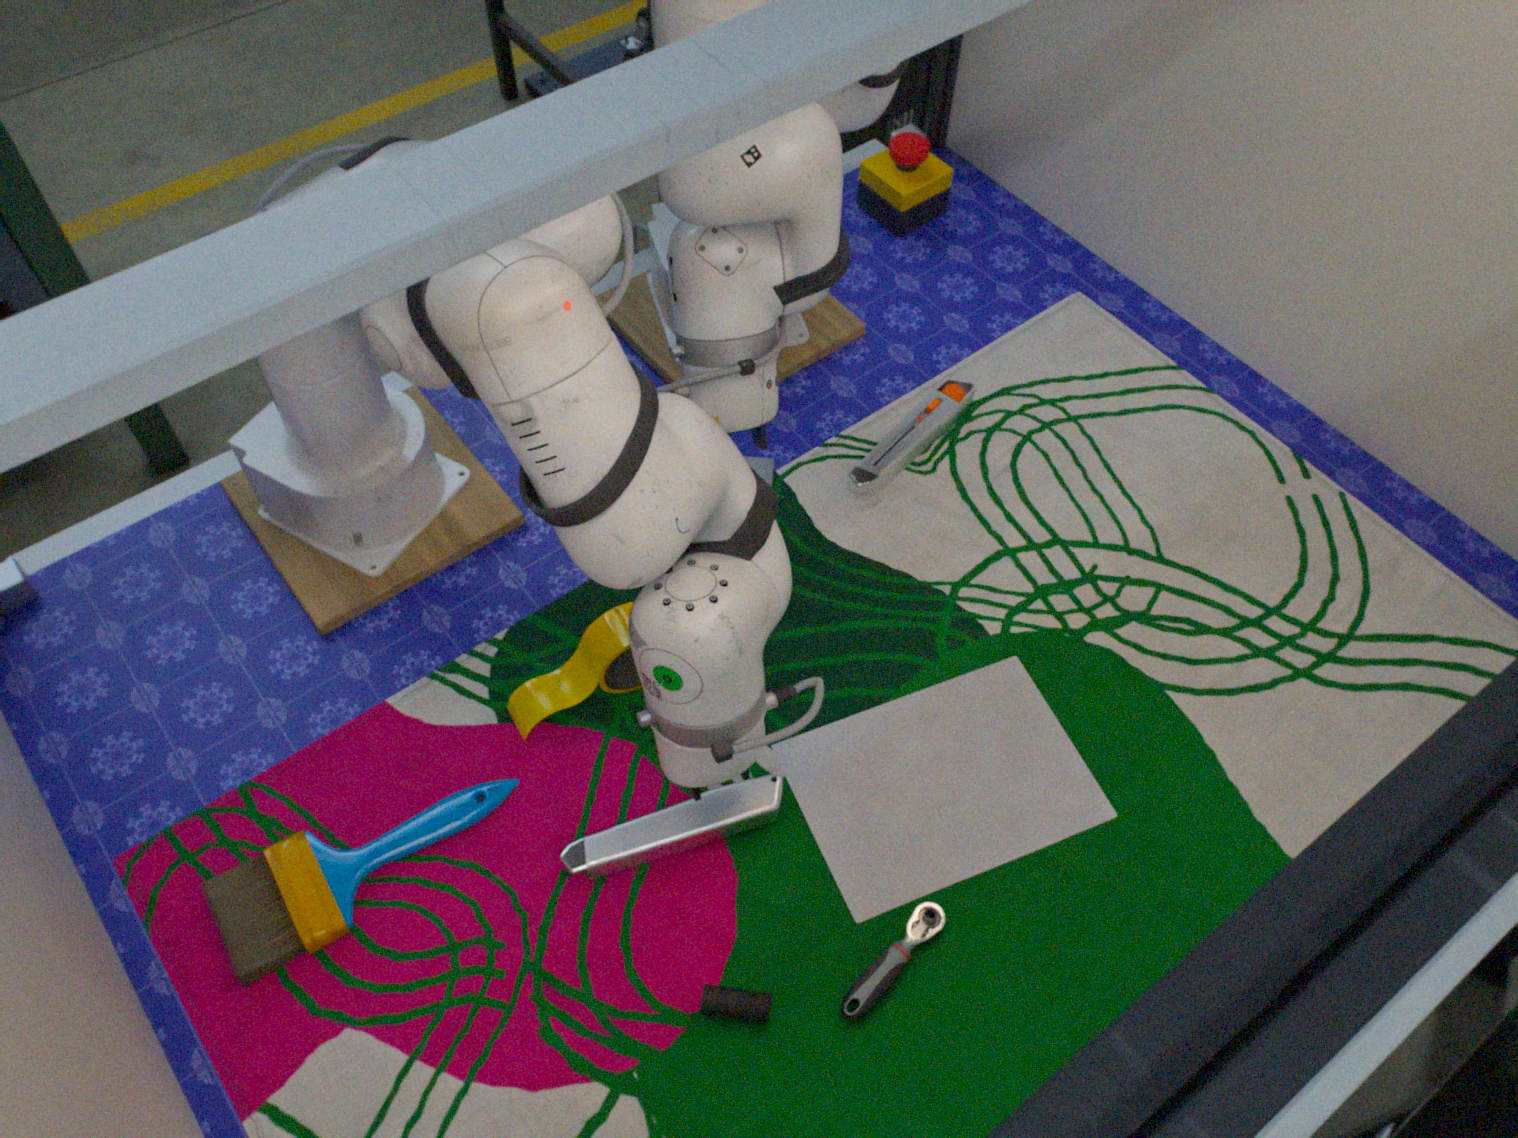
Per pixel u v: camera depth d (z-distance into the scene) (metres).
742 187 0.808
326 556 1.004
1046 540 1.037
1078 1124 0.224
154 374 0.316
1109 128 1.150
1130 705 0.947
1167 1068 0.236
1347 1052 0.232
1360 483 1.077
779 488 1.066
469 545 1.014
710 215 0.828
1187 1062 0.237
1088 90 1.147
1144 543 1.036
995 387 1.138
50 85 2.877
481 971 0.825
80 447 2.241
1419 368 1.013
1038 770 0.913
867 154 1.342
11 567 0.979
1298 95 0.978
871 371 1.150
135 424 2.098
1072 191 1.228
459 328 0.617
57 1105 0.557
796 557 1.024
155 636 0.975
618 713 0.938
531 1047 0.797
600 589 1.004
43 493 2.179
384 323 0.674
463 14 3.065
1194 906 0.855
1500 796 0.270
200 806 0.892
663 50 0.391
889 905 0.853
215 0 3.090
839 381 1.142
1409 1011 0.236
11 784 0.830
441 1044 0.797
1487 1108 0.762
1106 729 0.934
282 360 0.853
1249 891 0.862
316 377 0.871
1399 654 0.975
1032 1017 0.811
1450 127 0.894
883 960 0.815
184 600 0.995
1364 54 0.918
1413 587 1.013
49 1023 0.613
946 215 1.280
